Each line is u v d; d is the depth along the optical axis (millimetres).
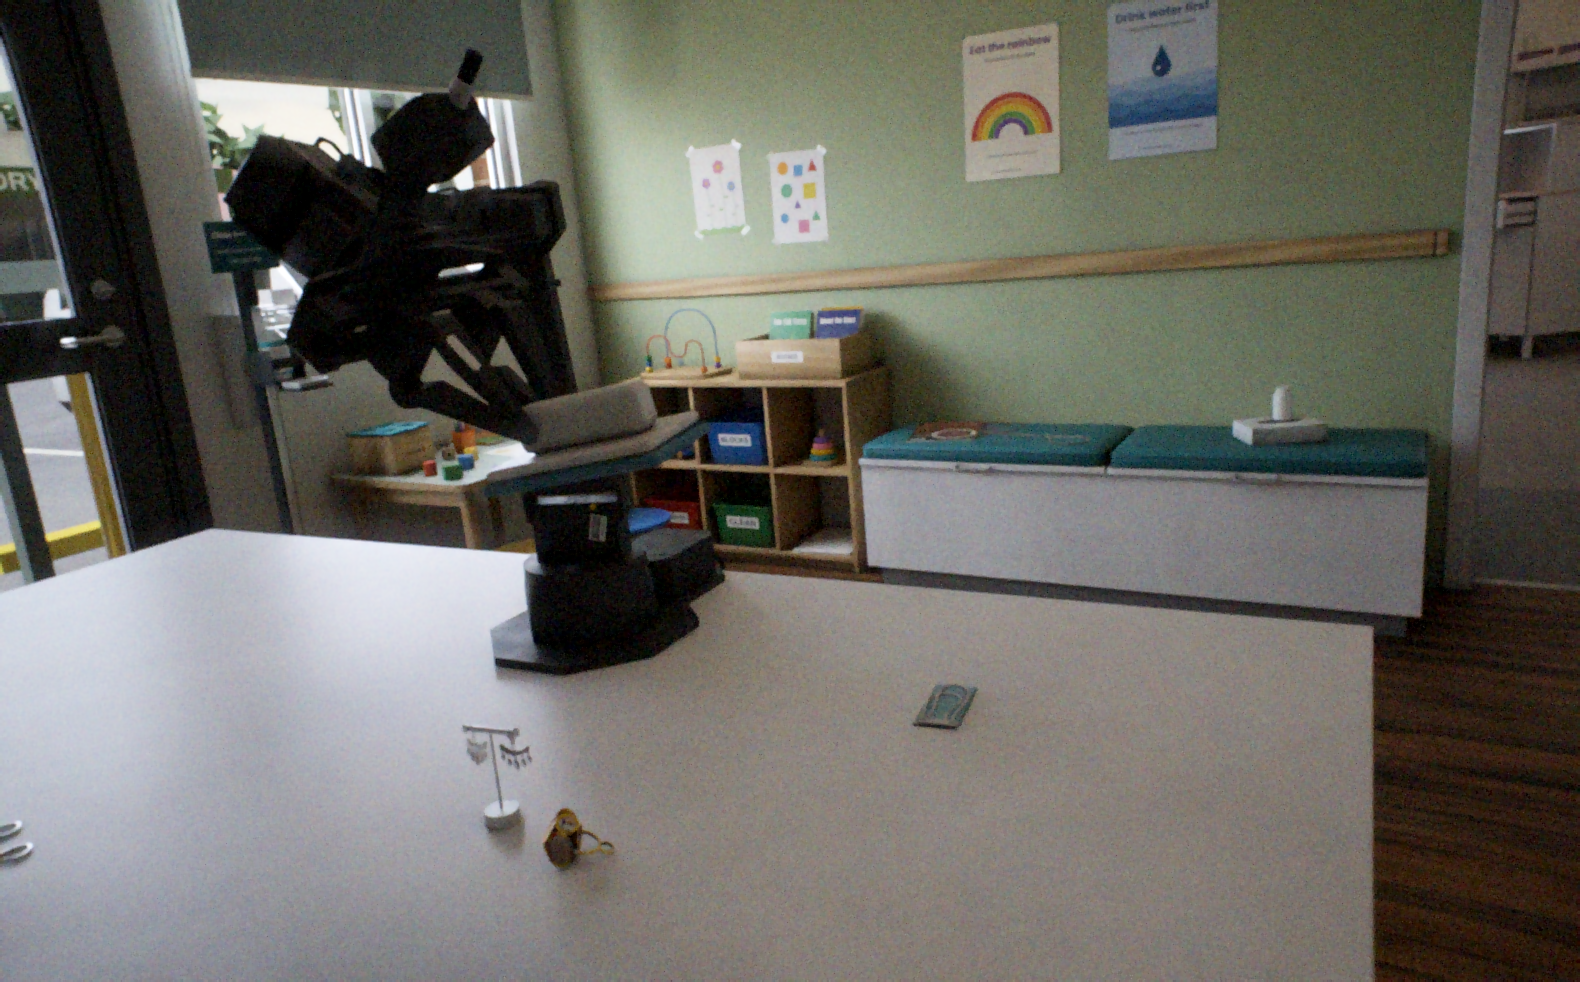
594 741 879
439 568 1400
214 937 668
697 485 4227
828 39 3565
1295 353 3101
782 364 3610
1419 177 2854
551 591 1053
